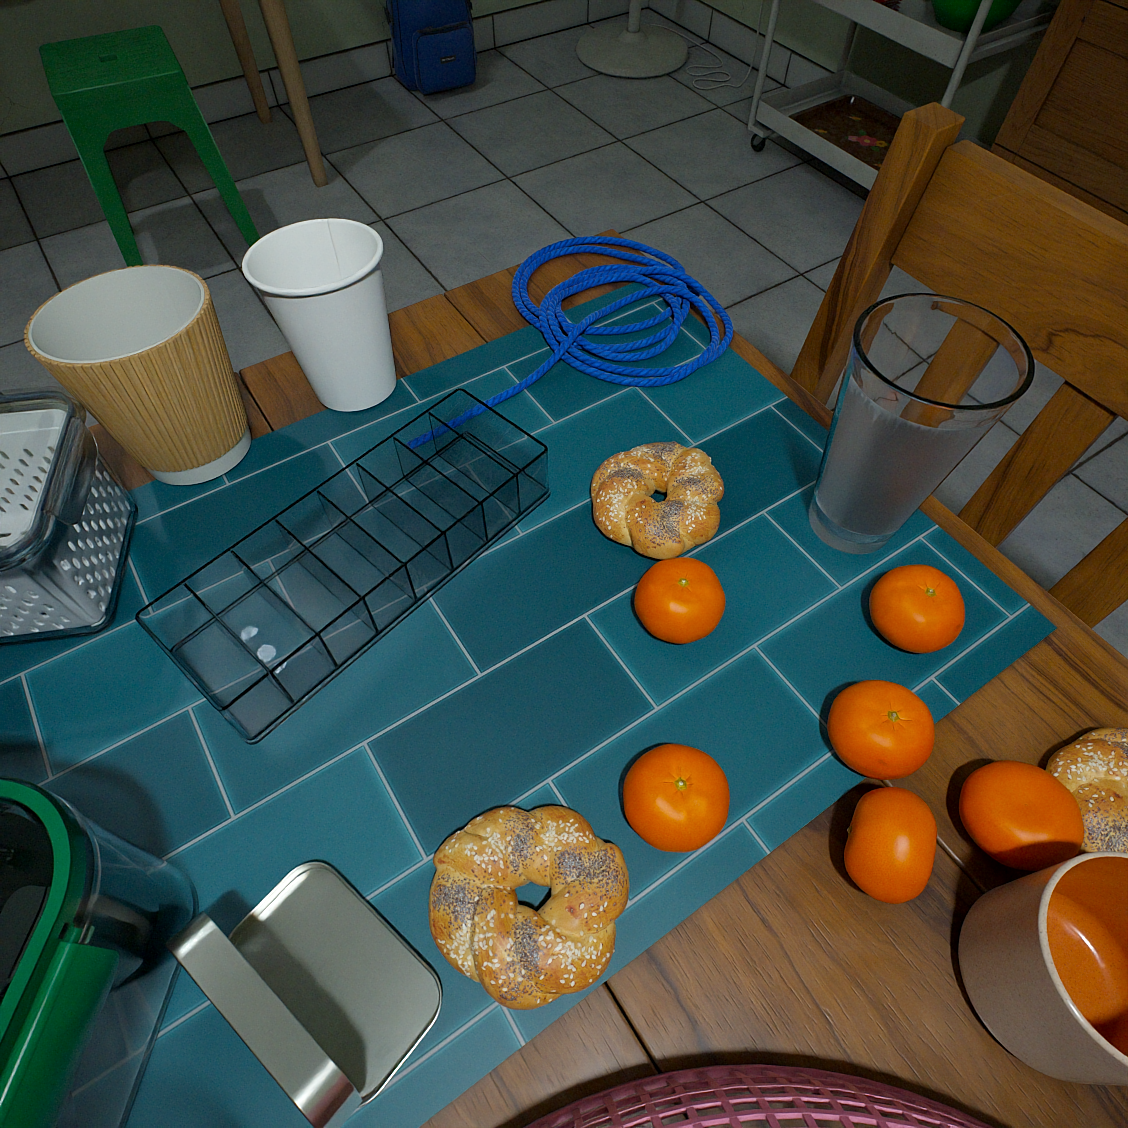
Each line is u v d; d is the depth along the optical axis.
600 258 0.657
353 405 0.534
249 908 0.354
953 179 0.514
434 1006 0.332
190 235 1.943
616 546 0.476
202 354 0.438
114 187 1.586
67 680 0.418
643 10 2.805
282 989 0.334
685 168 2.168
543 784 0.389
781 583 0.462
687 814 0.346
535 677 0.424
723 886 0.362
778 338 1.745
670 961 0.347
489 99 2.389
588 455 0.520
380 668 0.425
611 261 0.655
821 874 0.369
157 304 0.478
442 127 2.283
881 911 0.360
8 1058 0.226
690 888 0.361
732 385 0.562
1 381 1.626
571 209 2.039
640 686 0.421
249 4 2.118
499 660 0.429
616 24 2.649
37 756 0.394
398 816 0.379
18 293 1.798
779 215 2.036
